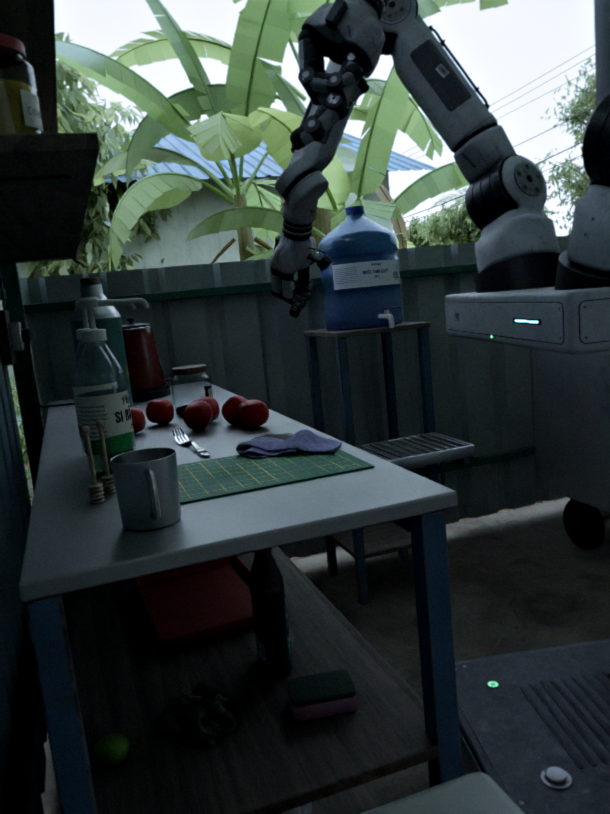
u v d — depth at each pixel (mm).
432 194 5034
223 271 2414
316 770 868
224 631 1243
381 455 2066
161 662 1171
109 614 1377
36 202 1048
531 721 1228
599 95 1057
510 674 1379
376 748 899
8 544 1564
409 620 2177
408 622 2164
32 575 707
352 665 1103
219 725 976
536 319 933
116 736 914
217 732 952
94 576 712
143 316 2340
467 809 706
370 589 2428
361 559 2289
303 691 988
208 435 1365
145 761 918
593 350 857
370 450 2139
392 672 1072
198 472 1060
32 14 1215
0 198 985
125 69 4987
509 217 1228
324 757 891
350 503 841
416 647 2011
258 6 4916
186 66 5378
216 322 2450
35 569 723
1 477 1563
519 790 1067
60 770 727
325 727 952
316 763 881
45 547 790
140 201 4644
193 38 5881
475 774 757
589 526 2526
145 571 729
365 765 869
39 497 1016
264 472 1020
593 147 853
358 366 2634
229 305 2436
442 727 890
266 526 787
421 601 874
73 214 1208
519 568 2480
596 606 2148
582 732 1184
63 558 748
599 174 871
